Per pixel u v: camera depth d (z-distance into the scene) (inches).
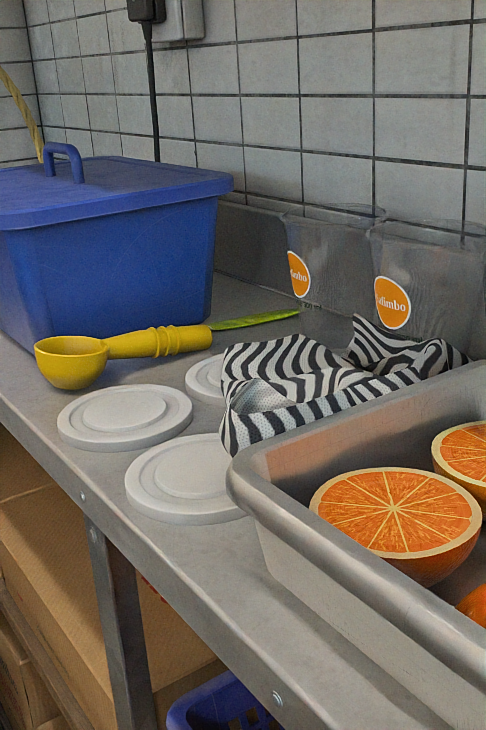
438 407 16.29
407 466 16.08
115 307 25.57
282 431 14.74
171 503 16.27
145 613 28.44
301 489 14.57
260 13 28.84
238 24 30.13
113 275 25.09
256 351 22.68
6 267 24.31
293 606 13.47
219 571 14.51
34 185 27.15
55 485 37.89
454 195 23.37
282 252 30.24
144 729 24.57
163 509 16.07
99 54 40.86
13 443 42.07
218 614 13.49
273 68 29.03
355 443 15.14
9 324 26.73
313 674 11.97
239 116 31.67
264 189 31.52
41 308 24.13
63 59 44.91
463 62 21.87
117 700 23.23
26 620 34.97
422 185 24.34
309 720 11.58
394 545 12.44
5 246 23.52
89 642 27.19
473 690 9.81
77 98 44.68
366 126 25.73
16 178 29.21
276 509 12.18
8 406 22.50
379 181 25.89
